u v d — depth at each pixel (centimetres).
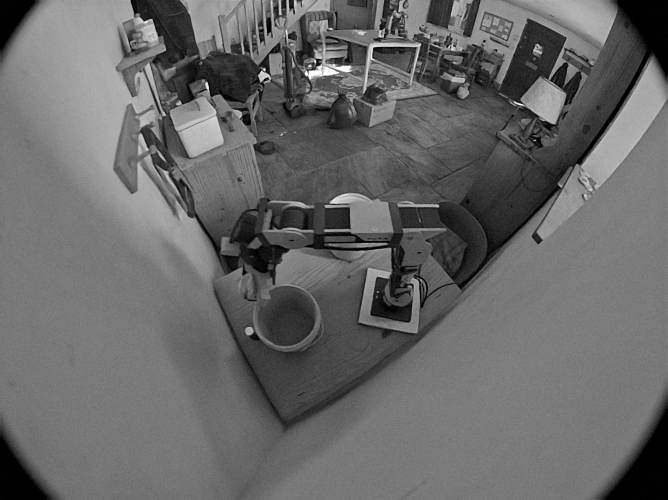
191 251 77.3
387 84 335.0
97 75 31.3
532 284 27.5
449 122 278.1
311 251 90.9
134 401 16.0
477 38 374.9
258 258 47.4
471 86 394.5
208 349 45.9
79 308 15.0
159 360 25.4
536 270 31.0
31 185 11.7
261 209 41.4
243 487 21.1
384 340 73.5
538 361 11.9
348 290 82.9
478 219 159.1
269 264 48.2
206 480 16.6
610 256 11.7
